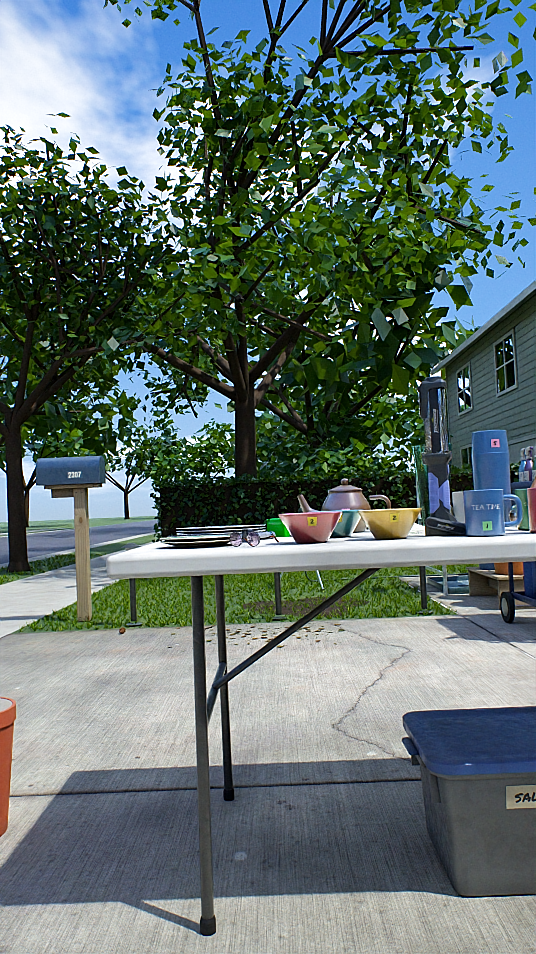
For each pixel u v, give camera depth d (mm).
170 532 9147
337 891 1464
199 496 9126
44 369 11714
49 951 1305
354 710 2736
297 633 4434
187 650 4048
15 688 3325
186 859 1626
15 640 4624
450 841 1434
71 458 5359
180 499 9162
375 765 2155
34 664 3847
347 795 1943
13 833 1799
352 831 1729
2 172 9162
